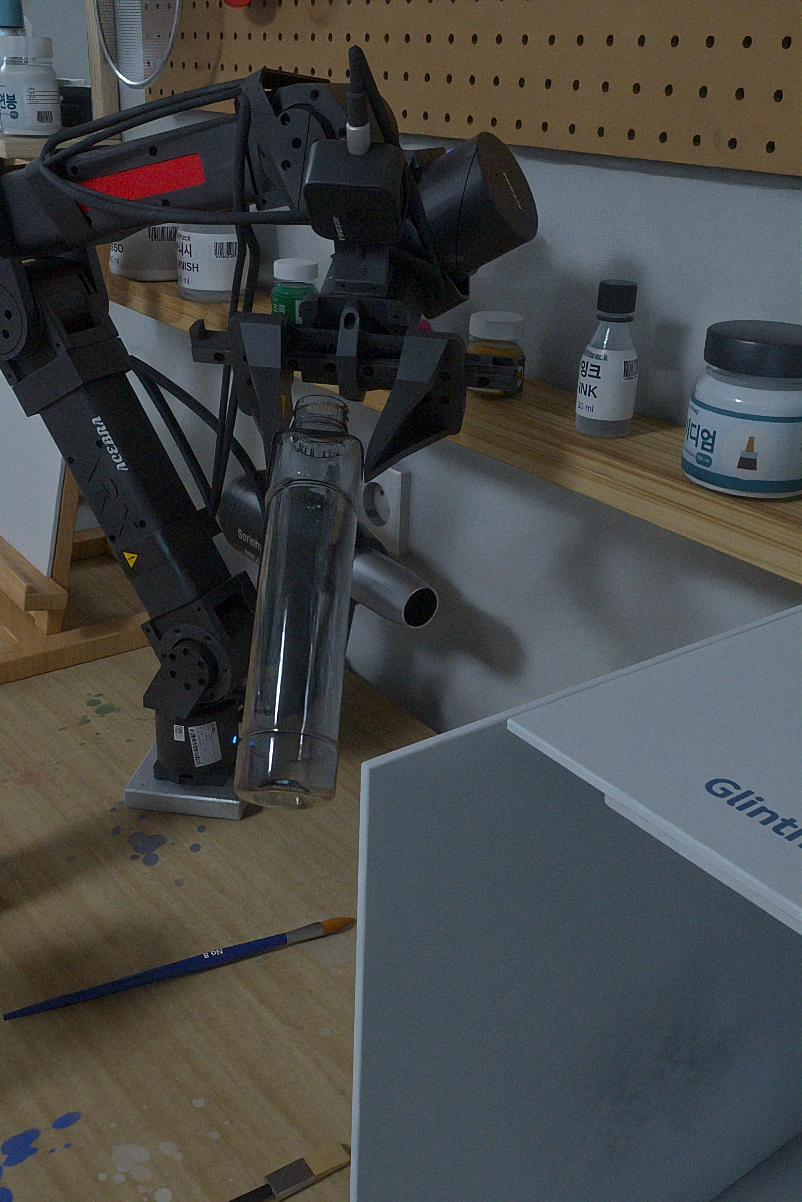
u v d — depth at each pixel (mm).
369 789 325
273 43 973
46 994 691
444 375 596
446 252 635
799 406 583
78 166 713
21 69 1222
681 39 650
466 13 782
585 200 757
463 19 786
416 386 576
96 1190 573
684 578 760
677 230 703
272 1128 610
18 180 735
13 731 956
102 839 829
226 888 785
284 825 852
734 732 346
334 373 614
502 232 621
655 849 426
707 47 638
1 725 964
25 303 751
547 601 874
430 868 353
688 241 699
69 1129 605
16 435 1094
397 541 998
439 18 804
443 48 808
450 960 376
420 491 974
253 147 663
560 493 837
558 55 725
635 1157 506
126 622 1097
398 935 355
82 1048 655
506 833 369
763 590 710
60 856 810
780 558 555
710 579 742
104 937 737
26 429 1075
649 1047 478
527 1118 440
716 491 620
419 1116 397
